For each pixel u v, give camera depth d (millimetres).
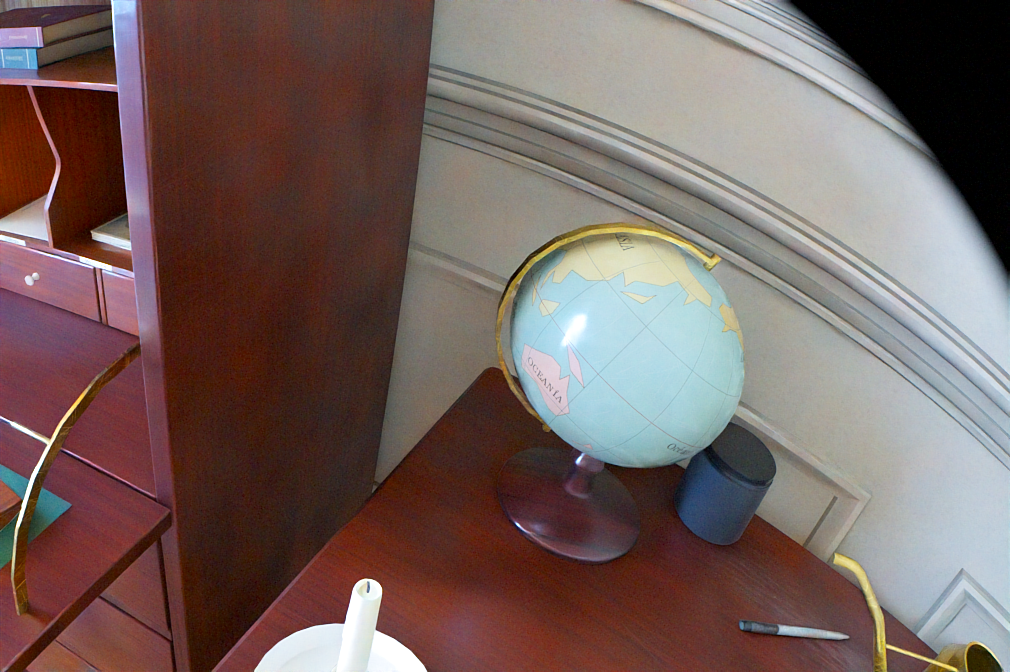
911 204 393
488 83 613
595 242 494
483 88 618
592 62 530
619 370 494
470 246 806
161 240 487
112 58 658
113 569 682
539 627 659
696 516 698
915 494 602
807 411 654
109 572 679
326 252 669
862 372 569
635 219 645
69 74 624
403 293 919
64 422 564
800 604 676
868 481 645
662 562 701
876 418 589
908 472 594
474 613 667
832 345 578
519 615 666
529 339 548
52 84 618
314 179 582
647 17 448
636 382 493
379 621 663
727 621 664
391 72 562
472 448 777
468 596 676
